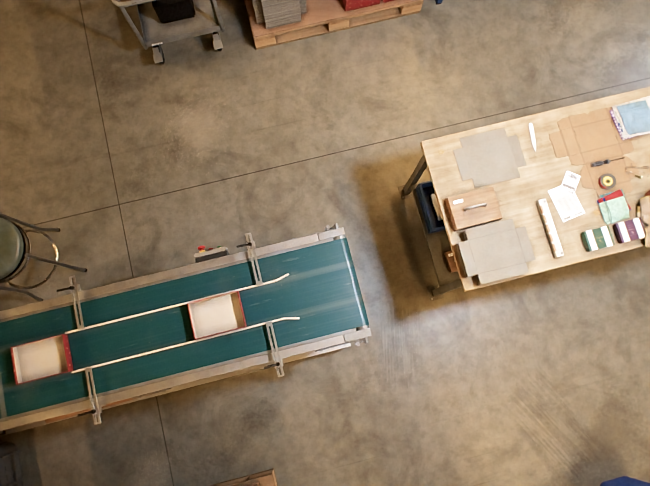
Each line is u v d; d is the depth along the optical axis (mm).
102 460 3284
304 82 3705
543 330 3437
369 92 3697
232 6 3796
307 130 3648
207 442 3307
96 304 2568
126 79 3698
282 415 3337
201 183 3580
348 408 3347
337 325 2561
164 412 3334
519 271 2582
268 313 2568
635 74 3736
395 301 3460
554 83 3719
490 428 3334
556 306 3463
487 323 3442
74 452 3291
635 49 3767
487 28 3784
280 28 3610
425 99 3692
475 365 3397
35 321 2552
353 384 3372
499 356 3408
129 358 2511
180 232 3524
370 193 3578
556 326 3442
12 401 2491
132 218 3537
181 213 3545
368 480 3278
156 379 2516
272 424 3328
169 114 3659
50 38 3744
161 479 3269
